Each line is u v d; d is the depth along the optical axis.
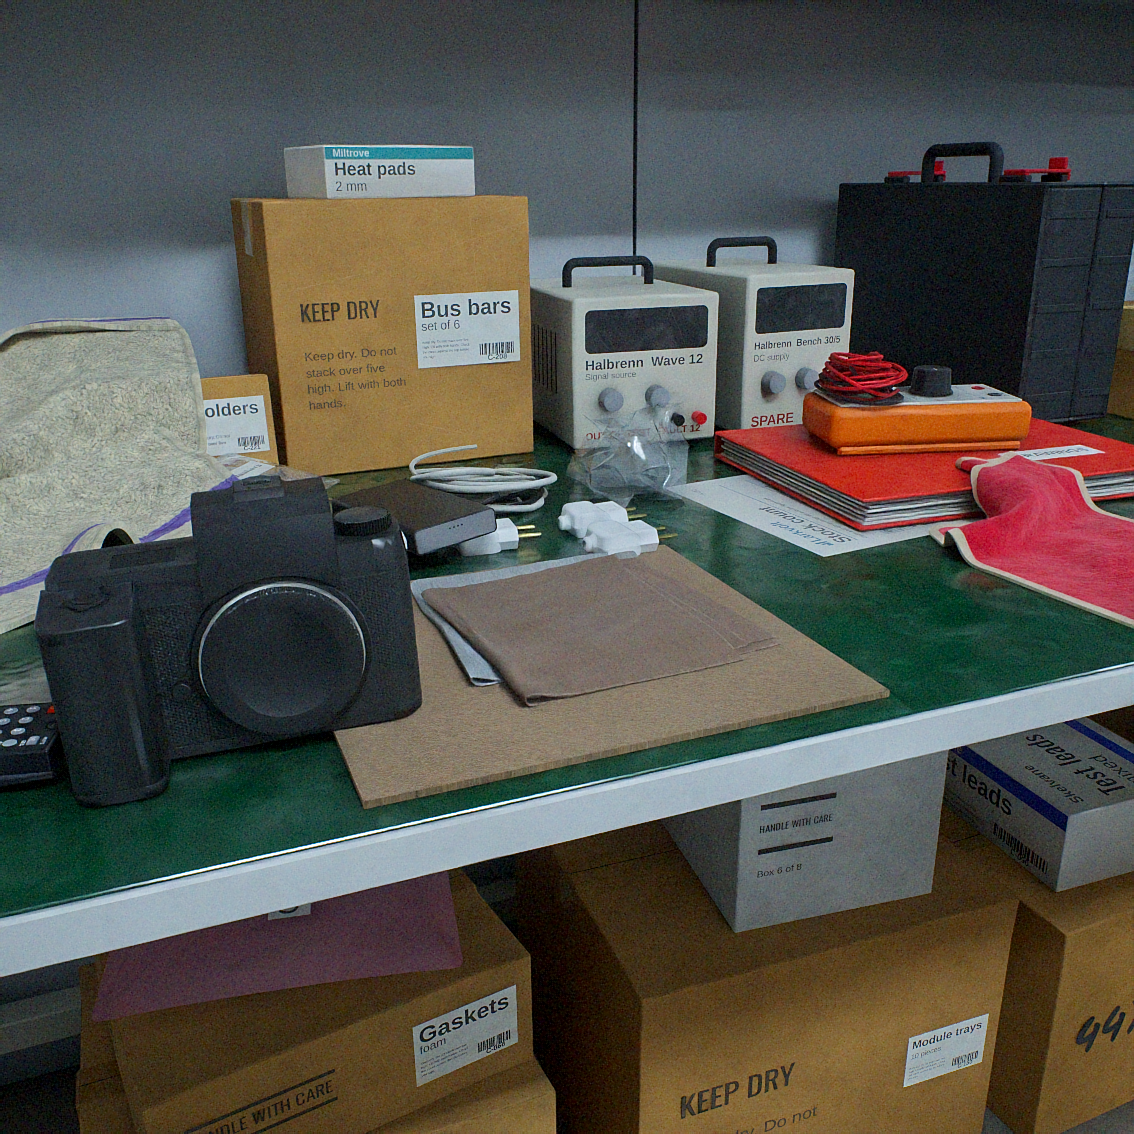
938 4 1.373
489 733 0.520
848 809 1.039
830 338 1.110
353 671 0.502
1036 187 1.052
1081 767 1.265
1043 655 0.607
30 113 1.048
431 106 1.183
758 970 1.008
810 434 1.005
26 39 1.029
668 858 1.172
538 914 1.285
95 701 0.452
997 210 1.103
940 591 0.701
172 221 1.123
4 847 0.442
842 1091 1.103
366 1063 0.909
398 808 0.466
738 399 1.095
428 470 0.920
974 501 0.853
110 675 0.450
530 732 0.520
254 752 0.513
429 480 0.878
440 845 0.460
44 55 1.038
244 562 0.478
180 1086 0.833
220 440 0.916
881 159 1.411
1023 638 0.629
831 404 0.938
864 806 1.044
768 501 0.899
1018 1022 1.226
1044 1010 1.187
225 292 1.164
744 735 0.523
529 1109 0.971
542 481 0.872
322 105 1.142
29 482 0.806
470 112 1.201
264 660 0.488
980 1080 1.180
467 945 0.983
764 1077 1.057
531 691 0.544
